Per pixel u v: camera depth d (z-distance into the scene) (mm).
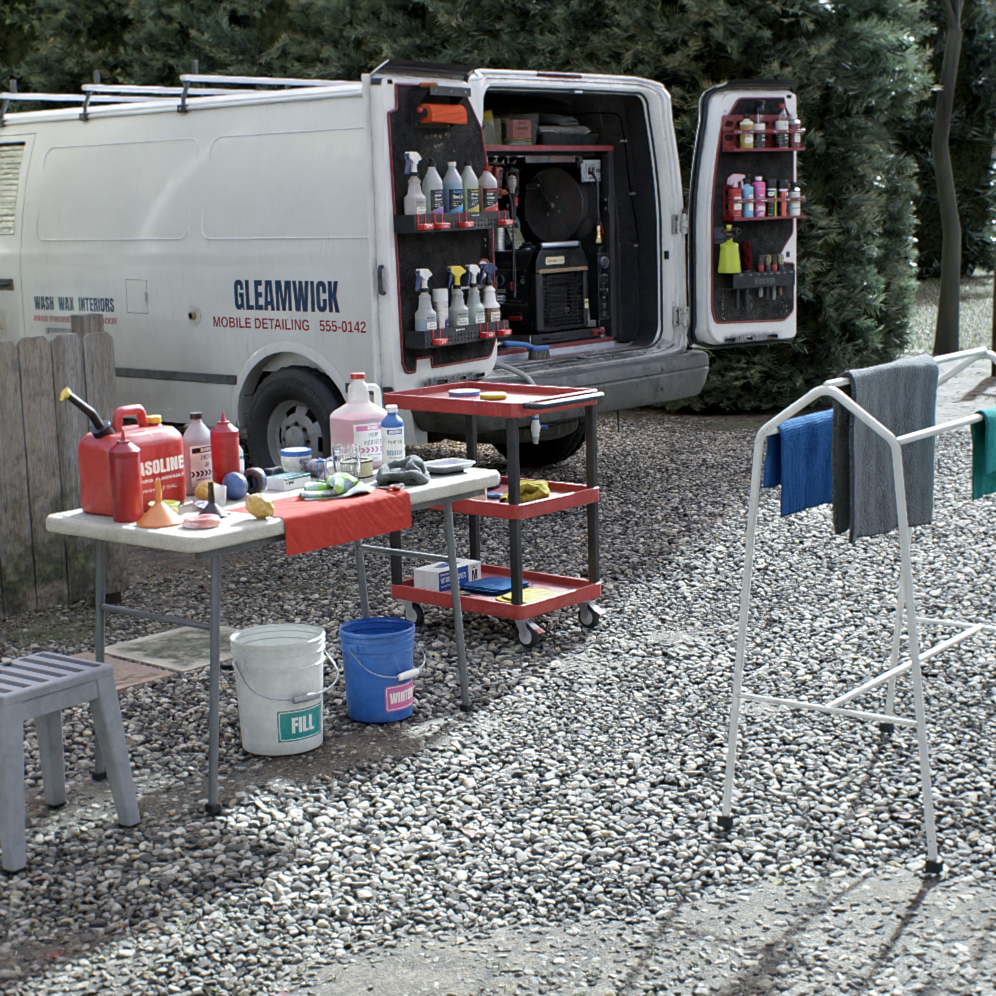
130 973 3674
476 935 3792
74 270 9842
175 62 15317
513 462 6008
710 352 12173
